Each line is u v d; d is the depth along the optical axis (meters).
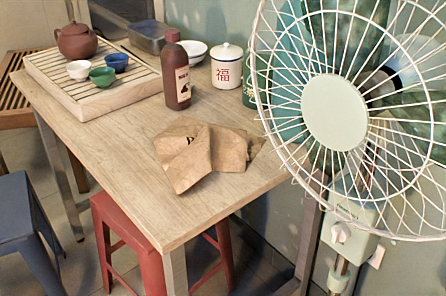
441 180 0.855
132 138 0.945
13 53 2.058
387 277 1.092
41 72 1.114
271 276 1.510
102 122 1.001
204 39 1.337
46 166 2.041
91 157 0.889
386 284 1.105
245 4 1.121
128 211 0.762
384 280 1.105
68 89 1.041
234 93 1.113
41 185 1.927
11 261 1.571
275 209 1.391
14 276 1.515
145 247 1.055
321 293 1.356
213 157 0.866
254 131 0.964
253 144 0.919
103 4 4.115
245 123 0.992
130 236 1.090
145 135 0.955
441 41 0.745
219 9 1.218
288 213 1.340
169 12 1.442
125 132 0.965
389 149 0.931
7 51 2.081
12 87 1.765
